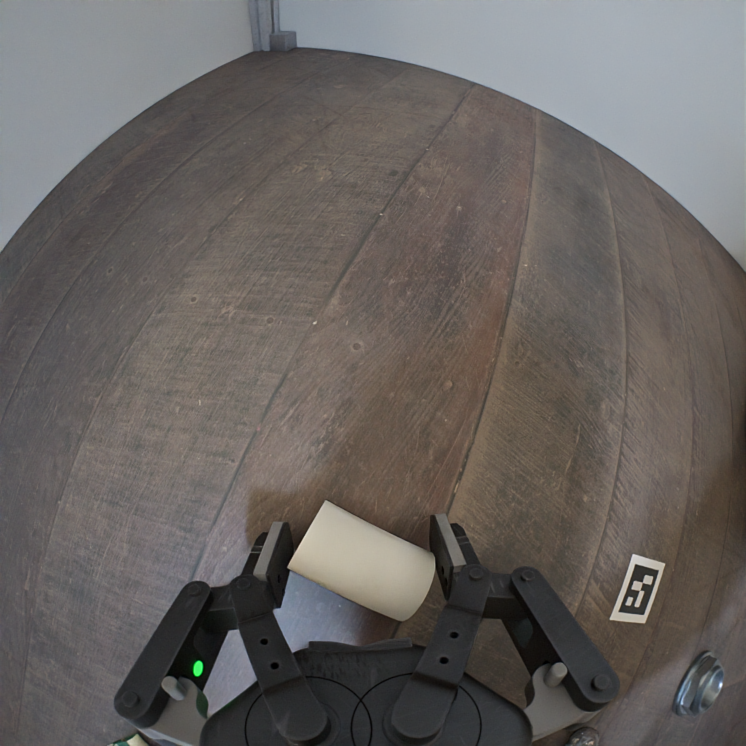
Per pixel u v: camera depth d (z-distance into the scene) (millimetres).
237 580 90
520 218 238
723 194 270
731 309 268
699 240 314
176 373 163
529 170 272
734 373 223
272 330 178
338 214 215
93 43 136
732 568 142
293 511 146
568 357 194
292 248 200
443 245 214
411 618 132
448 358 183
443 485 158
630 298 226
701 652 111
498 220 232
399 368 178
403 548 121
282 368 171
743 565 142
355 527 121
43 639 82
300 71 324
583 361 195
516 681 117
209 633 79
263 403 163
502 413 175
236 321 178
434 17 279
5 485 115
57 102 151
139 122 263
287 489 150
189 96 288
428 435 167
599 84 268
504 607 85
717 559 146
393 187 232
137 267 185
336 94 294
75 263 181
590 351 198
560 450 171
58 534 116
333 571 107
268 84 301
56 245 186
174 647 57
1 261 175
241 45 338
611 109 293
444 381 178
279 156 237
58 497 125
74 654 86
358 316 187
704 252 303
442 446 165
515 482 162
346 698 50
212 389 162
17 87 96
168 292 180
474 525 152
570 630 60
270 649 60
